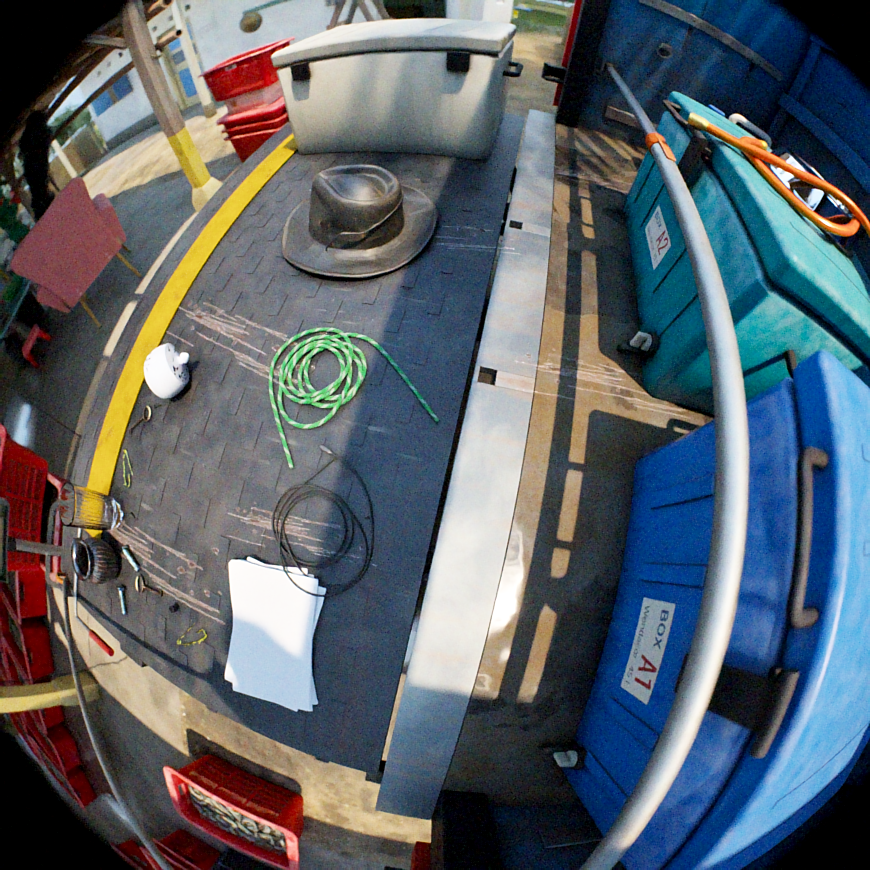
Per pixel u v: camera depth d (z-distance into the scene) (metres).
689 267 0.424
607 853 0.112
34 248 0.598
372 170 0.561
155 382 0.463
